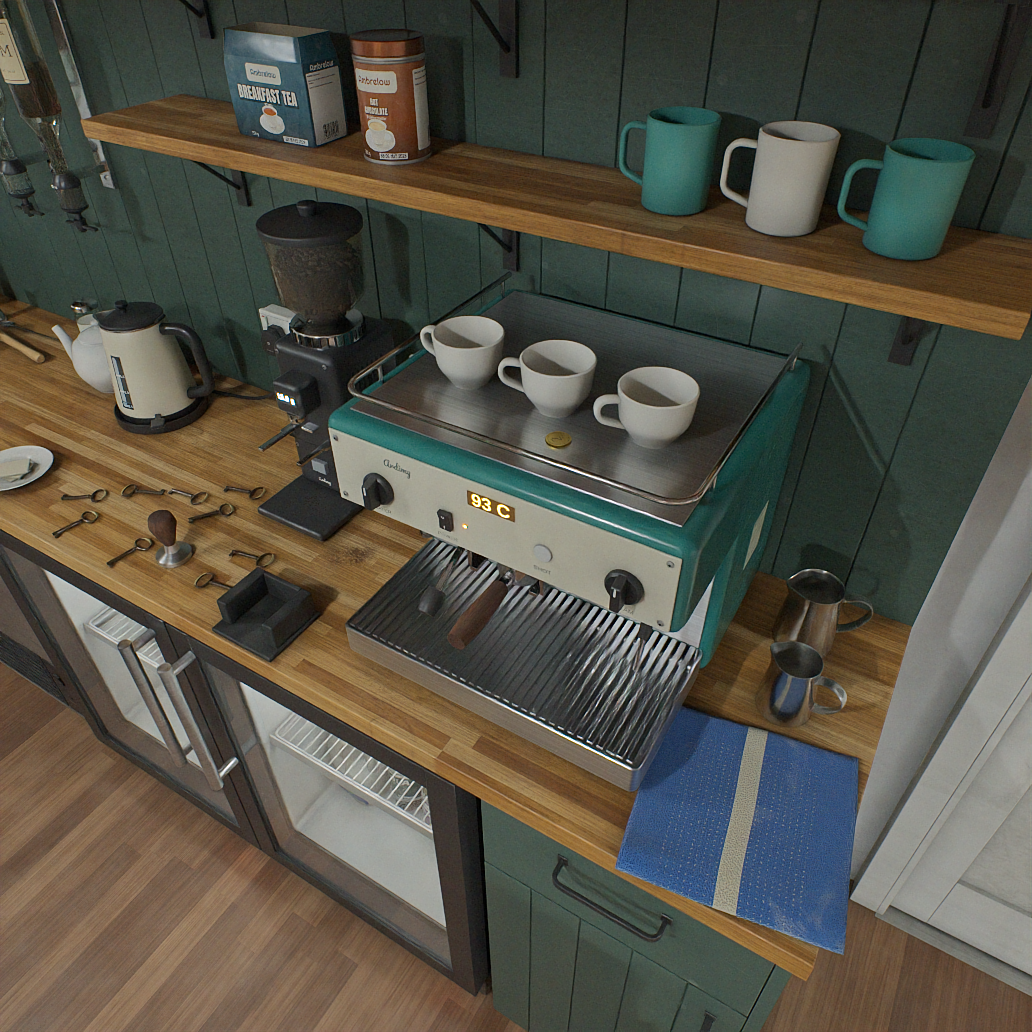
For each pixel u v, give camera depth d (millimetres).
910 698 1430
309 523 1341
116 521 1381
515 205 918
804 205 814
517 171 1015
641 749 982
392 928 1577
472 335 966
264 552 1319
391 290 1356
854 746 1030
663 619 800
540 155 1068
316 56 1046
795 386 960
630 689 997
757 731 1035
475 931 1373
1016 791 1399
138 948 1708
